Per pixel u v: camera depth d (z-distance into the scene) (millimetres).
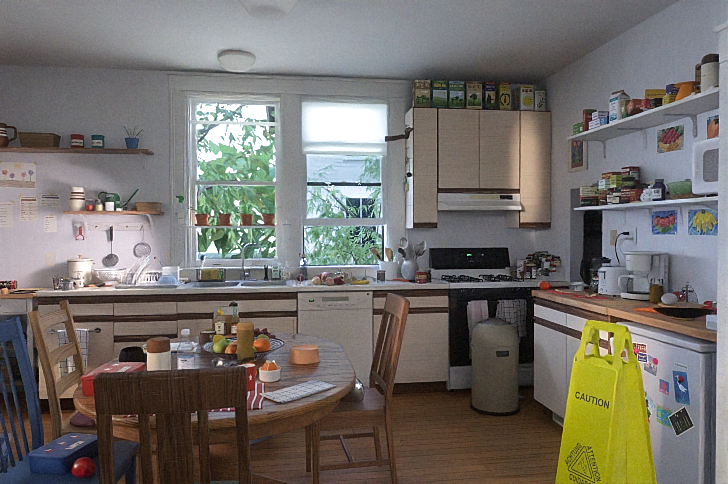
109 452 1391
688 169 3236
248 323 2248
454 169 4760
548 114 4876
